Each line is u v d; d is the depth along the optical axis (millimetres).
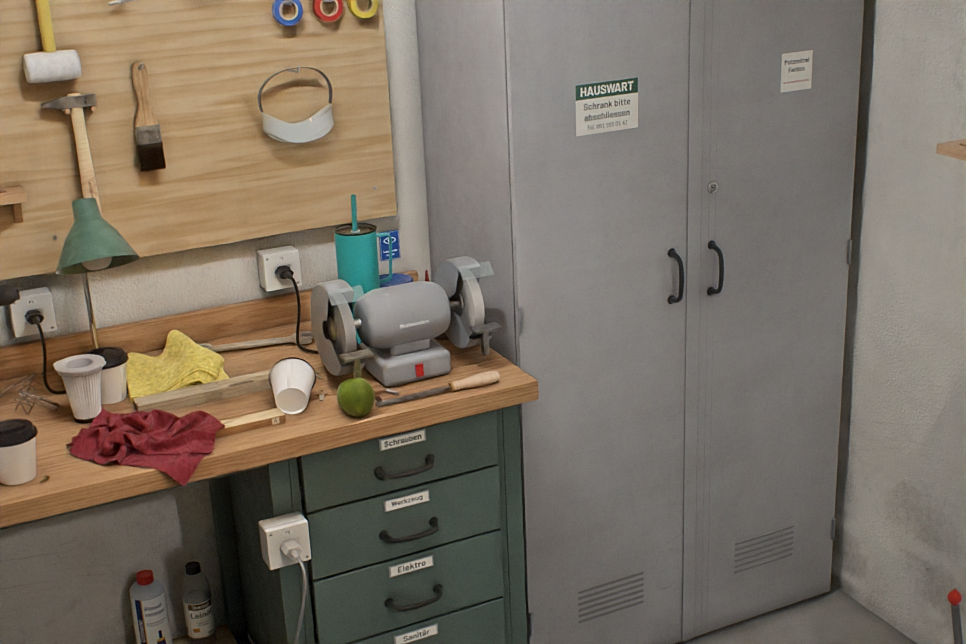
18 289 2643
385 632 2760
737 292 3074
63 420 2600
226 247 2976
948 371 3044
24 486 2336
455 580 2795
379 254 3144
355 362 2599
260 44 2827
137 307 2921
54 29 2632
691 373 3080
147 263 2899
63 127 2696
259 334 3013
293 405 2584
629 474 3092
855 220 3224
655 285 2962
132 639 3158
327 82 2883
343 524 2629
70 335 2849
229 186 2890
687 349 3053
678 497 3182
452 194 3007
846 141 3086
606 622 3198
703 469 3191
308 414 2582
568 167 2768
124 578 3100
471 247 2969
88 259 2495
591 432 3005
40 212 2726
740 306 3091
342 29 2898
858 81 3048
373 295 2673
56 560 3011
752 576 3376
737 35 2860
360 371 2610
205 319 2971
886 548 3353
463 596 2817
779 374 3210
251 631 3168
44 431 2554
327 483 2585
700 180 2927
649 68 2785
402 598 2747
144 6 2697
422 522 2713
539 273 2814
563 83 2703
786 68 2944
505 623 2914
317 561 2628
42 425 2581
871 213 3170
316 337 2727
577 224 2820
